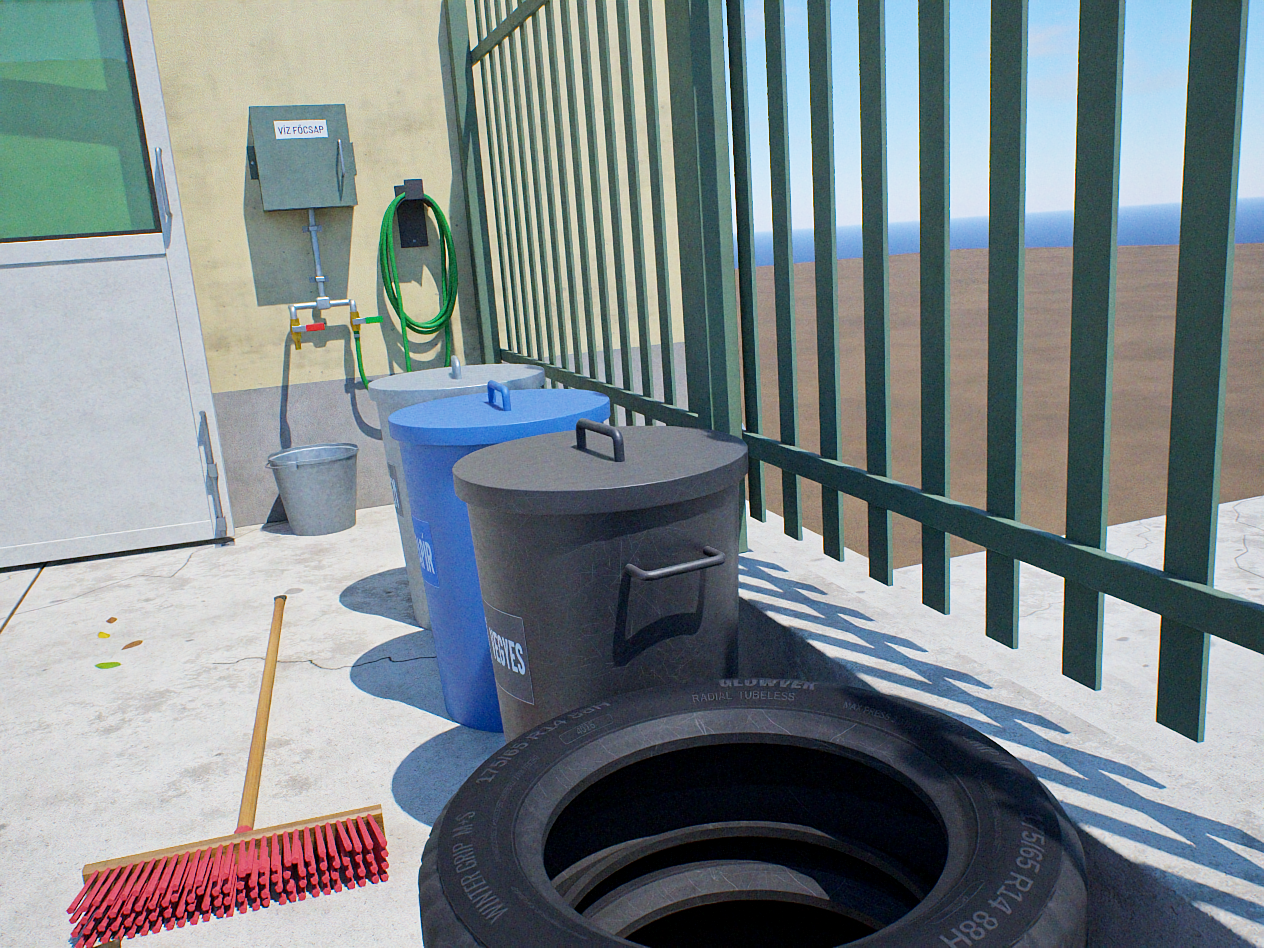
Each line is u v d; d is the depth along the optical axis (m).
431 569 1.826
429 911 0.823
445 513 1.757
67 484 3.084
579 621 1.271
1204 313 0.914
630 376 2.380
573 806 1.160
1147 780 1.043
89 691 2.169
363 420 3.501
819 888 1.109
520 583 1.289
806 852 1.140
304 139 3.146
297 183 3.163
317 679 2.146
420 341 3.516
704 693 1.134
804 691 1.118
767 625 1.571
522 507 1.236
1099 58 0.983
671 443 1.436
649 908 1.099
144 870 1.428
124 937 1.360
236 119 3.194
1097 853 0.961
